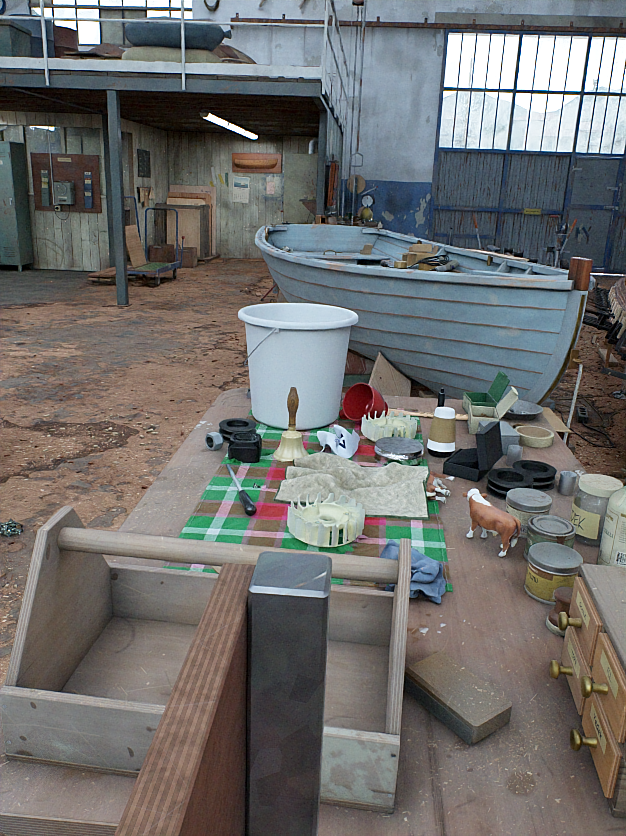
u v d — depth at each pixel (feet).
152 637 2.980
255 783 1.095
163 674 2.759
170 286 30.650
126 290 25.313
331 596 2.940
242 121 33.993
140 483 10.585
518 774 2.389
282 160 41.122
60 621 2.598
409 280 9.701
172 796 0.686
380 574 2.396
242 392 6.653
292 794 1.096
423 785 2.329
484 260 15.889
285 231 21.273
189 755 0.736
